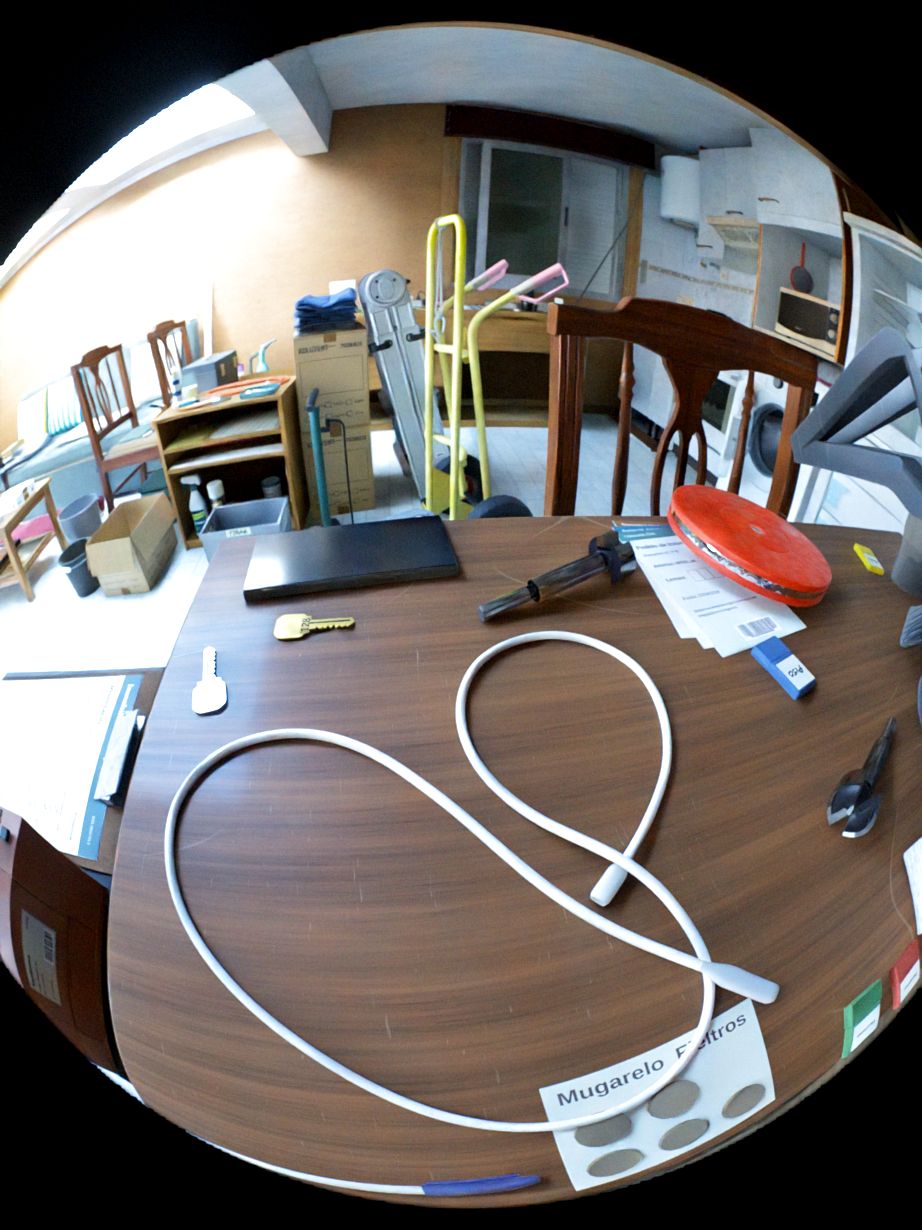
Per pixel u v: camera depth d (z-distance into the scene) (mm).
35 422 1989
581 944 148
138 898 138
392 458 2394
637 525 393
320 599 301
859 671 261
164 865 155
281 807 189
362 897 161
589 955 144
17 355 1752
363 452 1776
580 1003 128
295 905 155
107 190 1117
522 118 1633
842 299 1008
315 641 271
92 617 1362
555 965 141
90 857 241
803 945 127
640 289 2651
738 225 1474
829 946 121
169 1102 52
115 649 1251
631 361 517
